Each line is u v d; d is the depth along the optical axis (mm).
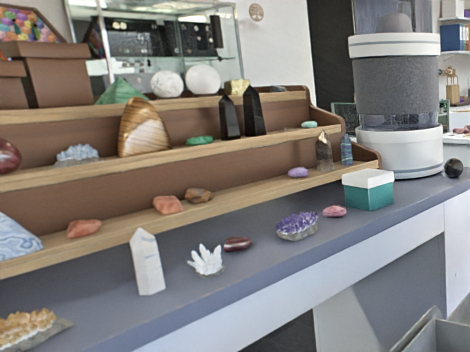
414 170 1156
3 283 642
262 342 2310
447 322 461
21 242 574
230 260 690
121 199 729
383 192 932
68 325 516
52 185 652
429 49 1127
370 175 917
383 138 1136
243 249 726
